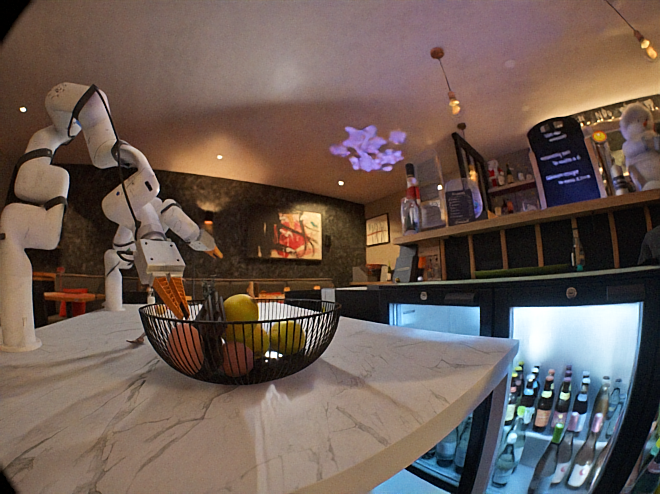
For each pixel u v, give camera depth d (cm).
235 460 14.1
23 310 15.8
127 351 34.3
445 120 204.3
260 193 348.4
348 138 243.7
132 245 87.0
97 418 12.1
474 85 149.4
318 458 15.8
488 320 56.6
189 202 278.6
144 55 85.4
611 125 111.7
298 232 381.4
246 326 34.4
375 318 100.5
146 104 132.8
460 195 117.7
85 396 14.4
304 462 15.2
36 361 14.0
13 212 13.8
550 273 73.7
